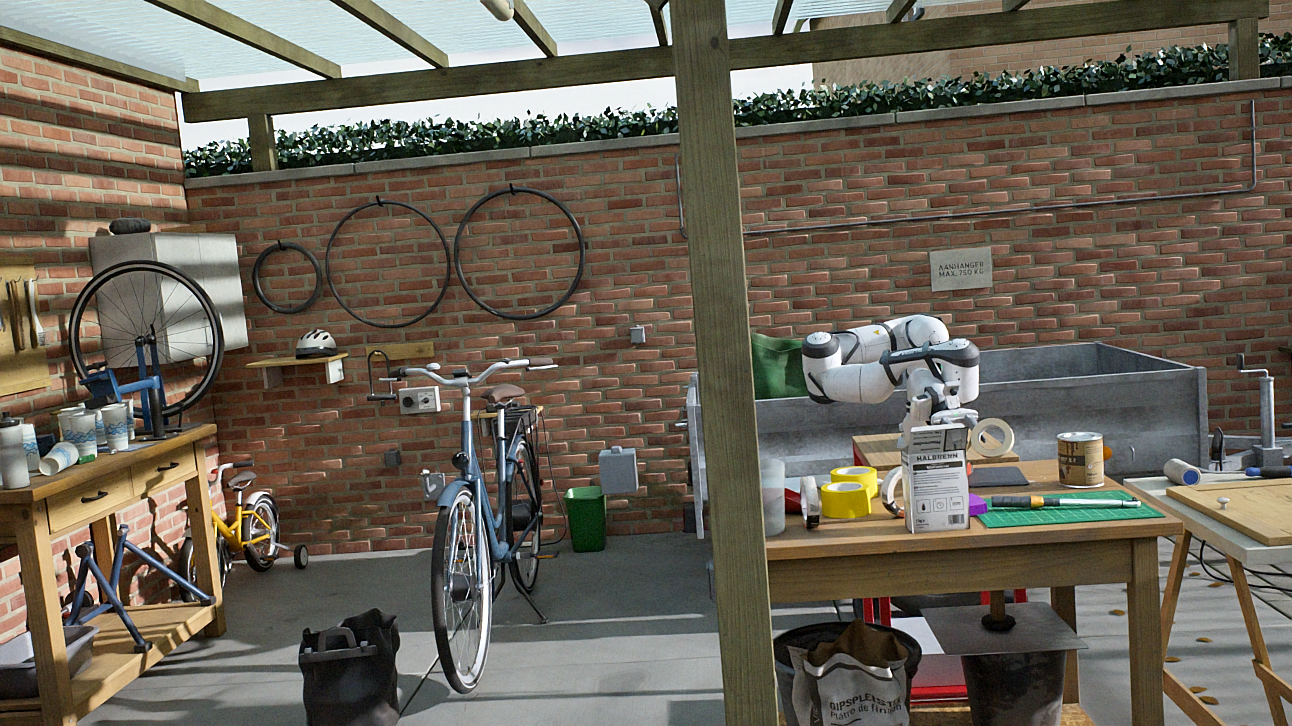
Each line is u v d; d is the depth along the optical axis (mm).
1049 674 2583
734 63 5419
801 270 5450
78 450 3877
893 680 2375
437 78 5529
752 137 5393
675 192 5449
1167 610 2856
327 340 5455
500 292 5564
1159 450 4097
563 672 3855
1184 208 5283
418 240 5566
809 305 5462
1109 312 5367
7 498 3355
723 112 1912
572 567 5148
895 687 2337
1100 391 4089
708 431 1977
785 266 5449
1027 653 2555
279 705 3776
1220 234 5288
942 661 3112
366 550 5765
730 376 1963
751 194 5421
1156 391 4074
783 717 2891
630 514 5643
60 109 4581
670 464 5600
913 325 3095
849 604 4310
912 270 5408
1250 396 5360
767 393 4696
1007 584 2261
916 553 2268
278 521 5715
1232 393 5368
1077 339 5392
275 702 3806
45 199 4432
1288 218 5259
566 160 5466
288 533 5788
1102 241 5328
